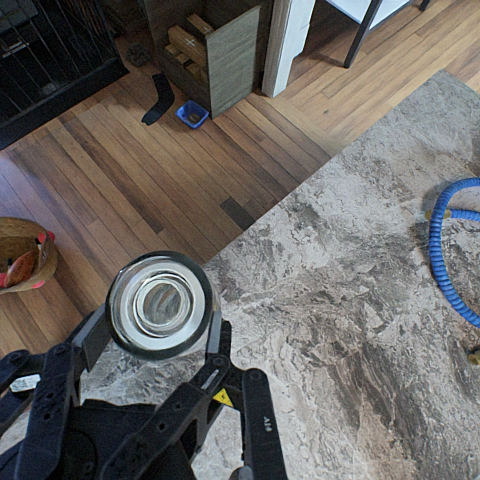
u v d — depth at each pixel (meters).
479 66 1.700
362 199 0.414
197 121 1.517
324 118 1.562
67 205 1.375
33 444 0.090
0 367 0.125
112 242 1.316
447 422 0.322
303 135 1.523
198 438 0.118
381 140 0.449
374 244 0.392
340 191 0.418
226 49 1.226
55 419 0.100
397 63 1.702
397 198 0.415
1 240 1.306
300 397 0.329
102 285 1.250
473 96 0.480
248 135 1.520
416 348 0.348
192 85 1.458
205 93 1.407
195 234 1.333
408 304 0.365
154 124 1.538
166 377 0.335
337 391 0.332
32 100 1.578
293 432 0.318
